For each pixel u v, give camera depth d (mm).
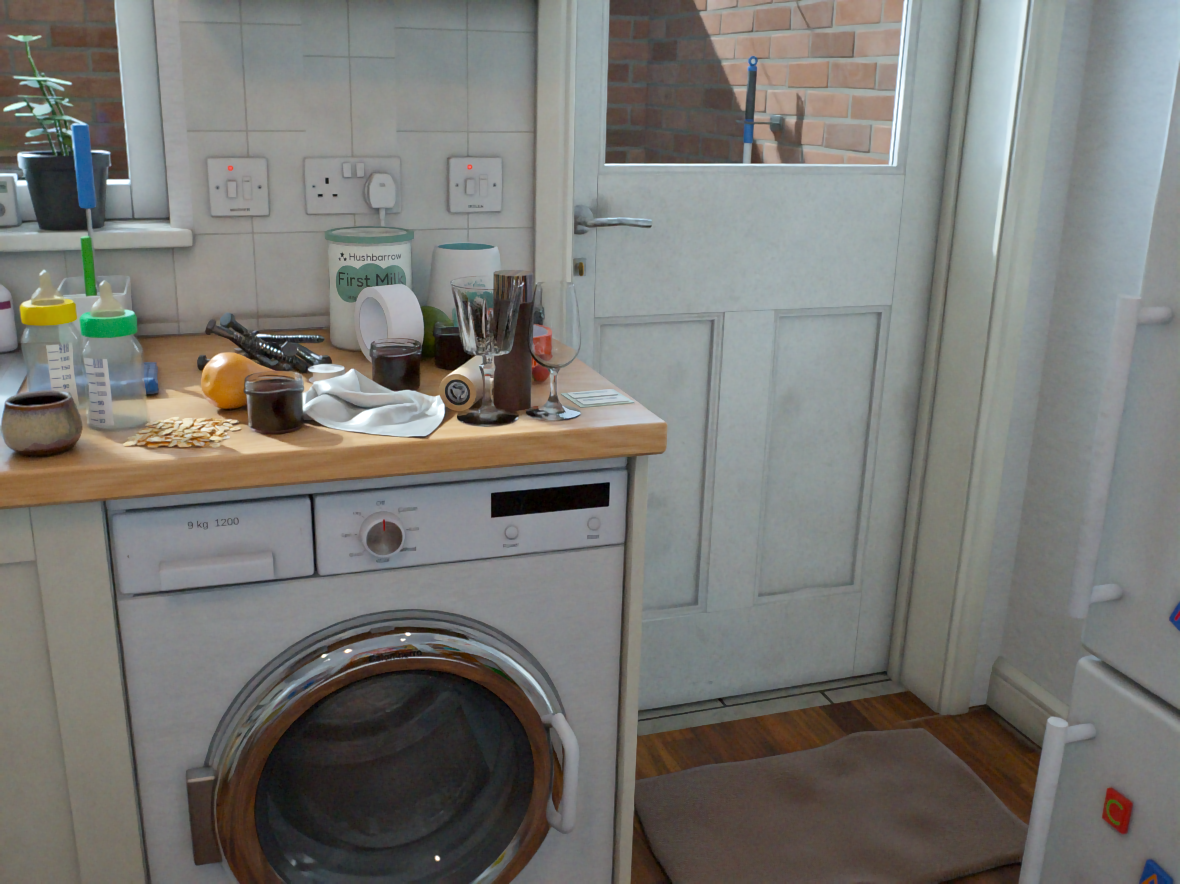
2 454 1176
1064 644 2272
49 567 1203
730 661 2460
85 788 1287
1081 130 2122
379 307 1600
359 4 1672
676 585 2381
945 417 2348
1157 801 1180
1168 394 1130
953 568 2360
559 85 1785
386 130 1737
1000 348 2209
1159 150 1952
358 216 1762
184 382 1466
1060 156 2140
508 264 1860
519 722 1417
